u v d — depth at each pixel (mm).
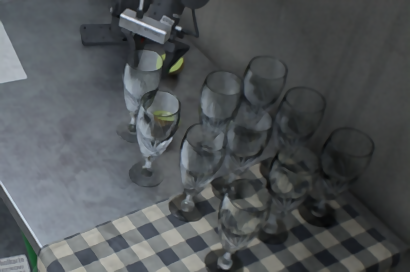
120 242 1311
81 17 1784
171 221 1347
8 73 1630
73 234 1322
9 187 1396
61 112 1546
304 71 1463
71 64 1658
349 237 1333
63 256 1284
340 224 1354
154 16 1336
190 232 1331
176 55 1381
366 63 1317
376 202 1403
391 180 1353
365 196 1424
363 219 1364
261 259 1294
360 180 1422
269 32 1518
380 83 1304
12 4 1815
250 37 1577
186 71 1651
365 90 1339
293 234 1334
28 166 1435
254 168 1446
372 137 1360
